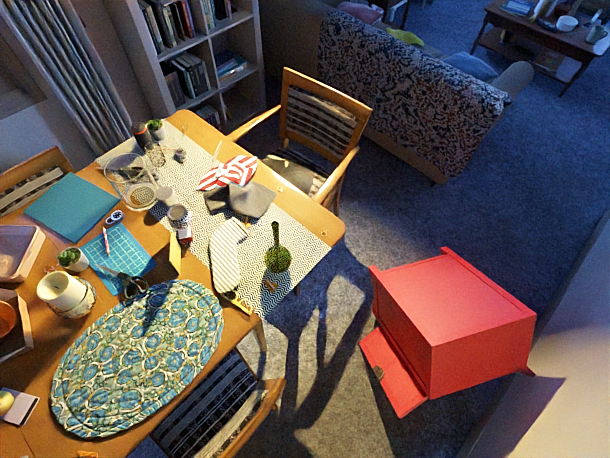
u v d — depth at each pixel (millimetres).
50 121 1987
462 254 2163
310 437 1632
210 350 1109
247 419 970
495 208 2355
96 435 981
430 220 2293
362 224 2266
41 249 1295
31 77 1777
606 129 2792
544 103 2949
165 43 1929
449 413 1695
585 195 2429
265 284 1232
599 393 1091
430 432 1651
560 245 2211
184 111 1710
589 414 1061
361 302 1988
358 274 2079
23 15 1581
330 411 1691
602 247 1970
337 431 1647
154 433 1247
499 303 1392
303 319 1930
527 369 1543
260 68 2474
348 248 2171
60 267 1258
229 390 1312
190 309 1181
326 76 2402
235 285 1201
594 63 3270
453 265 1673
